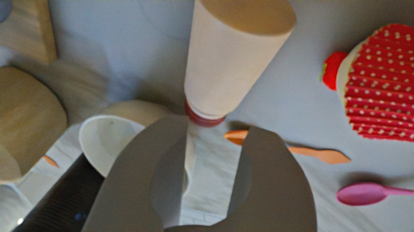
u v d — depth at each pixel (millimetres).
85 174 309
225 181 332
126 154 109
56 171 480
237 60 157
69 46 276
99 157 295
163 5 213
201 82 183
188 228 98
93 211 85
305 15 183
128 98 296
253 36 141
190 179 246
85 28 254
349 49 187
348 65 159
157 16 221
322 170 267
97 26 248
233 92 184
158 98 280
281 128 251
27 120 296
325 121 230
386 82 136
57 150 429
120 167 102
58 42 278
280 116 243
